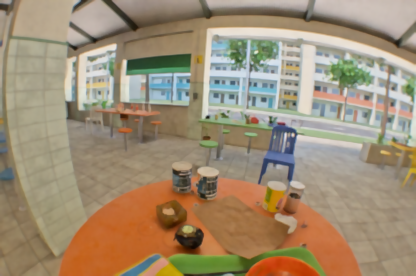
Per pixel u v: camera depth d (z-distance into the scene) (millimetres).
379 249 768
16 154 533
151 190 664
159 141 4003
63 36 713
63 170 866
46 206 712
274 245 396
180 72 4305
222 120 2957
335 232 410
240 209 579
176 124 4596
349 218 1322
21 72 506
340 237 382
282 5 2870
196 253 376
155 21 4125
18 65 476
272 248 382
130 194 612
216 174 630
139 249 363
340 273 253
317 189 2026
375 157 2914
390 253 657
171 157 3034
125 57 4769
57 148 819
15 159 525
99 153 2839
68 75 6256
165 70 4435
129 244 372
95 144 3321
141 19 4030
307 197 1846
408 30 1504
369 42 2460
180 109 4470
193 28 3823
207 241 422
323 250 349
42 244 733
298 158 3335
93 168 2218
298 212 548
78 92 5806
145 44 4450
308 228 455
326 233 416
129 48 4660
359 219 1261
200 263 334
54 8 569
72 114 6368
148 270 300
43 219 671
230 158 3191
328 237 396
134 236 405
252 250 377
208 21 3668
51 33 623
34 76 595
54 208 772
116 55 4763
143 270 299
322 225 458
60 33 684
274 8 3035
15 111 513
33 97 617
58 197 814
